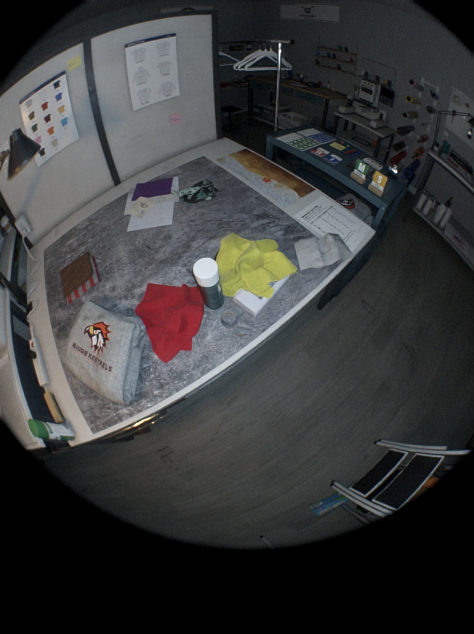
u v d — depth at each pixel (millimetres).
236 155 1244
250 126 3366
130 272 757
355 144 2211
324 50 2033
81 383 474
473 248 1564
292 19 1868
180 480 696
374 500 279
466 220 1758
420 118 1685
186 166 1180
